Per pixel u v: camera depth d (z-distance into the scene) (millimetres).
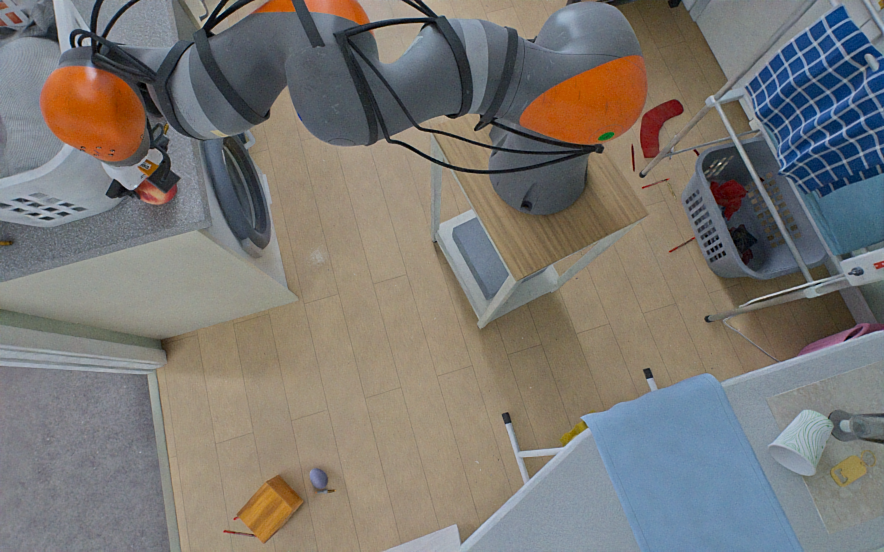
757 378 969
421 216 2004
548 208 1062
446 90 657
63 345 1326
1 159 1005
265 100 686
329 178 2051
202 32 633
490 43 652
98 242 1025
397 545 1670
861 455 922
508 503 913
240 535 1678
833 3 1086
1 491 1716
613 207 1090
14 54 981
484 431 1773
